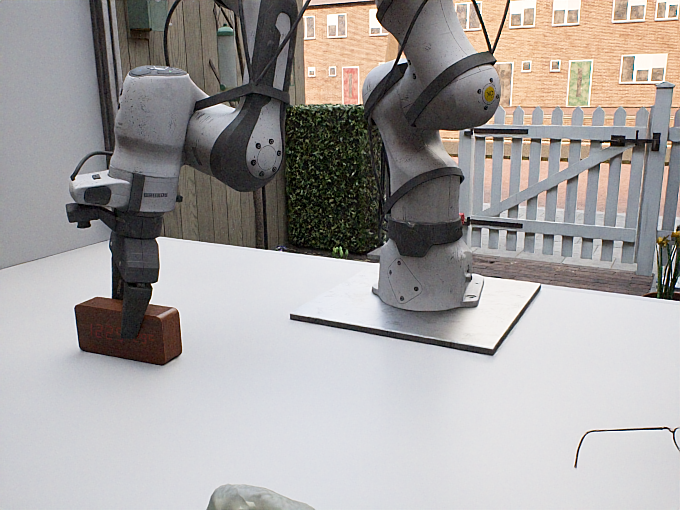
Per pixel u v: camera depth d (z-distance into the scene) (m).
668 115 3.632
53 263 1.374
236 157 0.791
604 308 1.054
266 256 1.406
